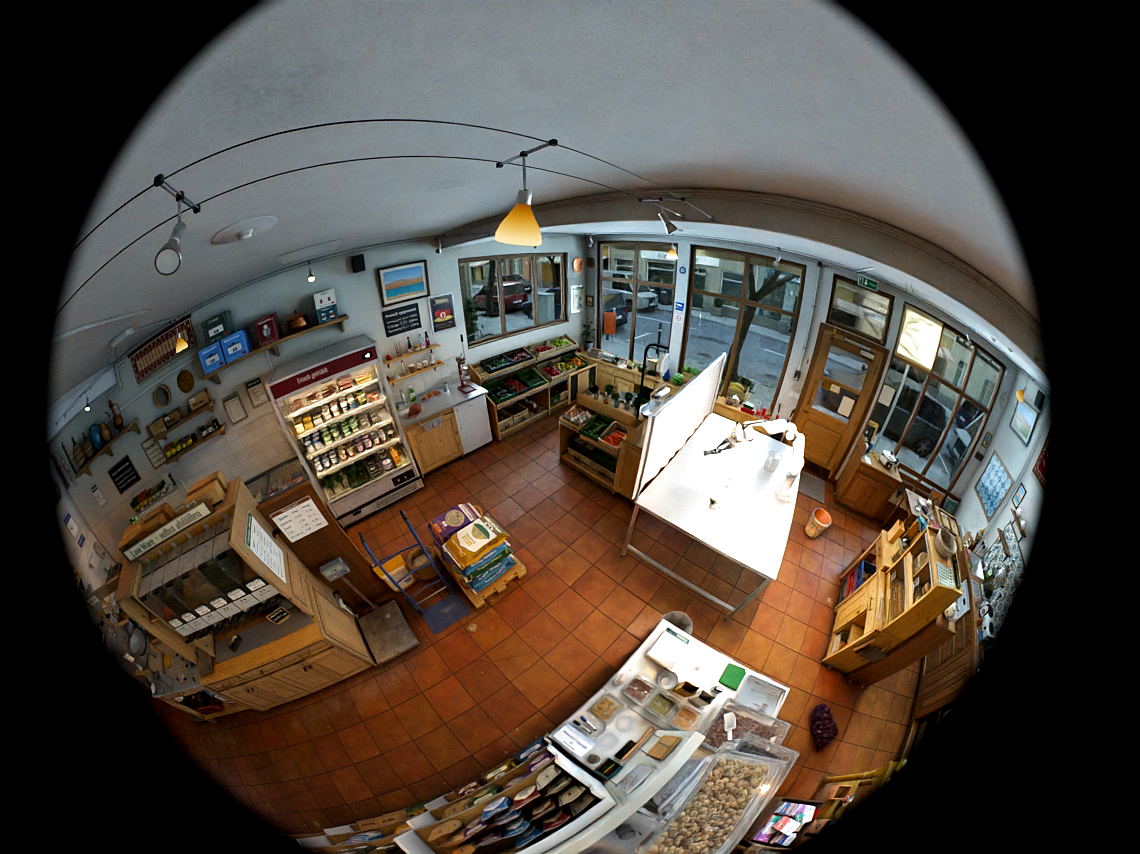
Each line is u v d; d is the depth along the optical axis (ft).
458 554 6.509
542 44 0.662
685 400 7.493
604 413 11.242
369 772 1.929
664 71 0.804
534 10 0.375
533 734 3.821
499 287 13.698
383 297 9.687
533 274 14.826
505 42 0.623
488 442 14.370
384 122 1.235
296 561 4.632
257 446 7.539
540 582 7.887
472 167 2.862
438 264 10.817
